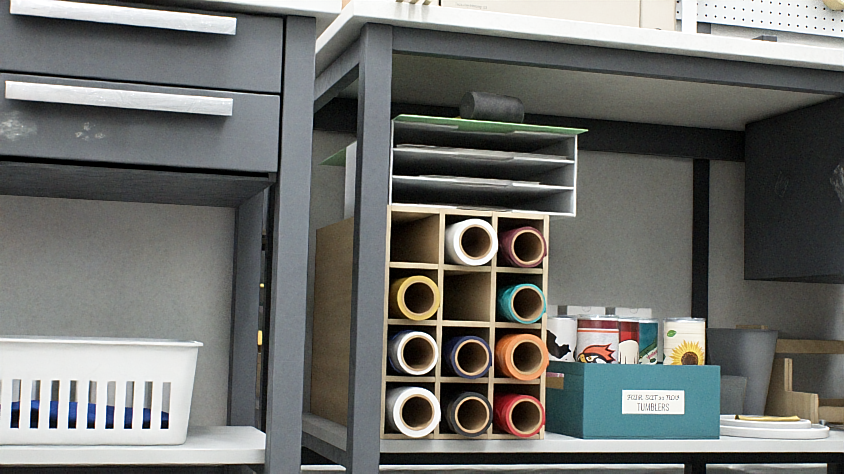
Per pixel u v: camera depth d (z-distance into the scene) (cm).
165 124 169.6
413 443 197.0
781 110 259.9
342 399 222.2
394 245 228.1
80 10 164.0
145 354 174.6
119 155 167.5
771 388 263.8
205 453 172.8
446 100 259.7
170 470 216.7
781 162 260.7
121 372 173.7
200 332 220.4
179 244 220.4
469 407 205.1
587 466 346.6
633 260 285.5
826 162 245.1
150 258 218.8
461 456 269.7
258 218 216.1
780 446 216.0
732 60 214.0
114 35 168.4
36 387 211.8
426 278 196.2
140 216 218.8
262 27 174.4
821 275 245.0
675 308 287.8
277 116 174.1
